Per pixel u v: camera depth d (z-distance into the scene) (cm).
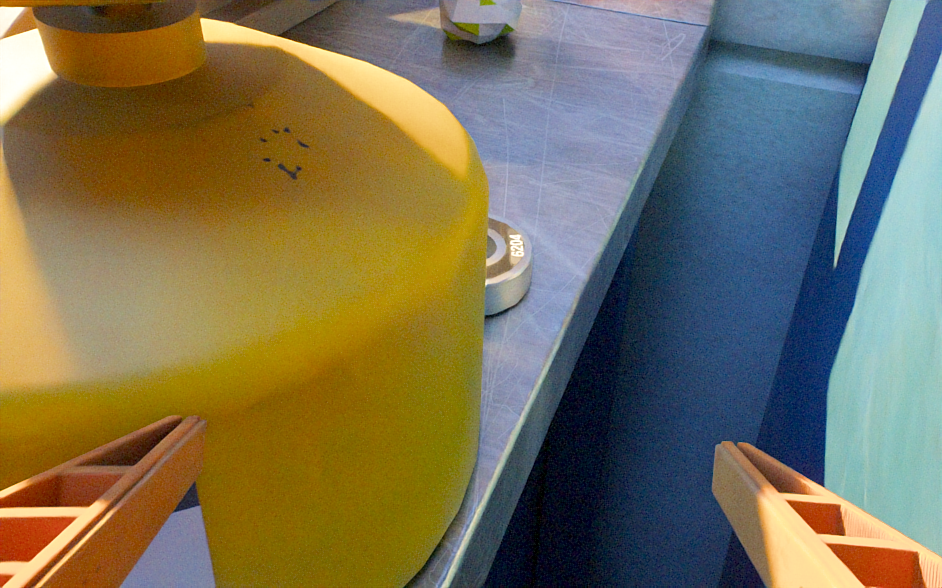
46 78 16.7
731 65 57.1
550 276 31.0
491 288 28.1
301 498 16.1
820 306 47.4
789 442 47.8
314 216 15.9
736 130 59.1
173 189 15.2
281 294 14.8
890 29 47.4
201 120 16.1
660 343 71.3
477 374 21.2
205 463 14.4
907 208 29.2
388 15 52.6
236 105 16.7
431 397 18.1
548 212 34.7
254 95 17.1
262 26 46.8
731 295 66.4
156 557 15.0
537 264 31.6
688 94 51.2
